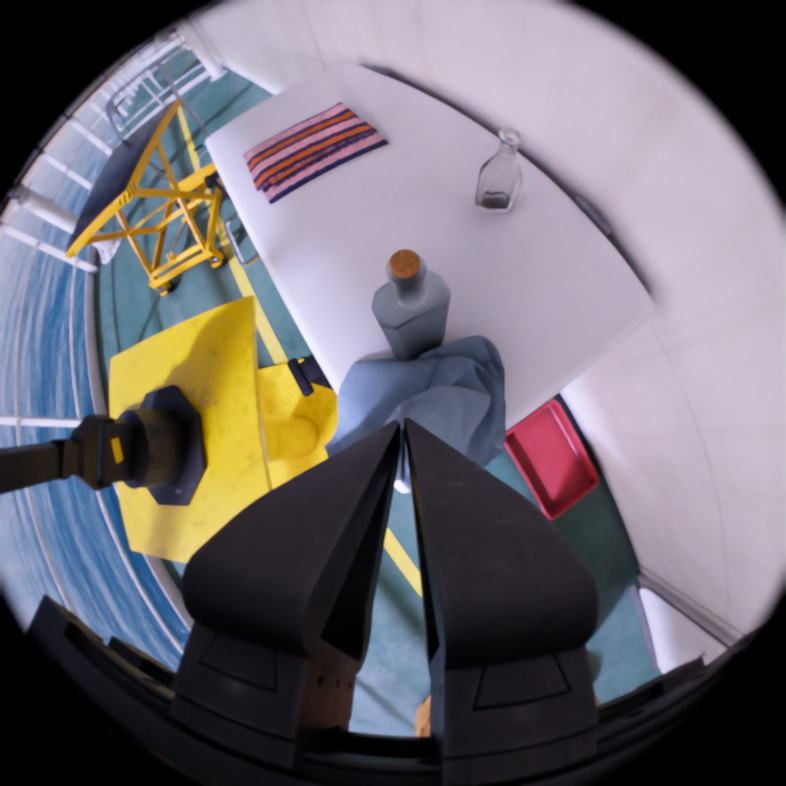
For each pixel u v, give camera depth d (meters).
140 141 0.510
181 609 0.941
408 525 0.913
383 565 0.911
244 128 0.441
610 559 0.799
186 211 0.819
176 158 1.319
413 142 0.373
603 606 0.777
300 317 0.367
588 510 0.835
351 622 0.054
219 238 1.122
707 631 0.309
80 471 0.207
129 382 0.419
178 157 1.316
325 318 0.361
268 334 1.031
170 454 0.344
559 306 0.325
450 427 0.164
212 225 0.973
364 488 0.053
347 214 0.372
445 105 0.378
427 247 0.352
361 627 0.053
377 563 0.067
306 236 0.377
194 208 1.045
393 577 0.902
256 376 0.384
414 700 0.832
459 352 0.315
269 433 0.653
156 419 0.341
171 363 0.404
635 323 0.310
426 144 0.370
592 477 0.821
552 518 0.807
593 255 0.322
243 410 0.376
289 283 0.373
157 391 0.394
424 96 0.385
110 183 0.500
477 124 0.365
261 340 1.034
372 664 0.875
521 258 0.336
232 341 0.388
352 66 0.429
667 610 0.531
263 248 0.387
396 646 0.873
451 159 0.361
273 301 1.042
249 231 0.400
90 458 0.225
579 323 0.320
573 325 0.321
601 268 0.320
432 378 0.313
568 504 0.812
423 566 0.062
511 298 0.334
